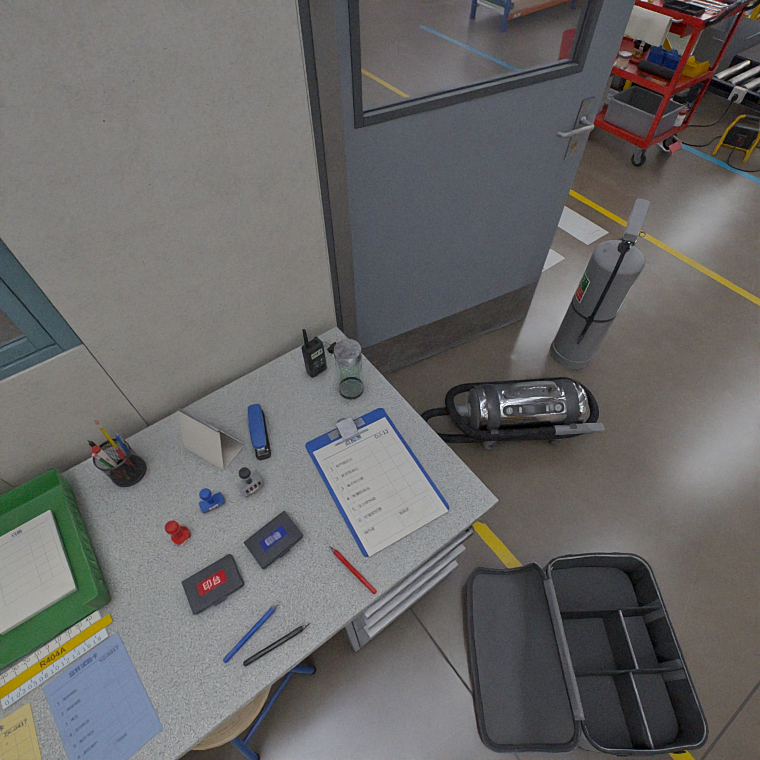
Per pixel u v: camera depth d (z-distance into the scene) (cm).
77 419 114.0
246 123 92.0
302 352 126.7
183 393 129.8
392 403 128.6
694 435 207.4
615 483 194.6
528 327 245.2
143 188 88.4
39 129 73.4
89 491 114.5
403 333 209.2
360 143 133.4
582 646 159.7
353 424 122.6
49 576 101.4
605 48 147.3
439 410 194.7
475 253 191.5
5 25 64.0
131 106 78.7
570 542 180.7
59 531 108.4
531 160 167.9
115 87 75.7
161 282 103.5
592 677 154.5
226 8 77.7
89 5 67.6
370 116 128.5
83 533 106.1
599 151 345.3
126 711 88.7
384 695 152.7
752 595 169.3
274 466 117.9
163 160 87.3
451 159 151.7
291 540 105.3
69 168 79.2
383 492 113.3
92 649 94.8
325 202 116.1
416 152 143.9
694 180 322.6
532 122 155.6
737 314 249.4
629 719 145.1
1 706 89.4
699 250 279.8
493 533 182.9
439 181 156.1
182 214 96.2
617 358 232.8
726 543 180.0
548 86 148.0
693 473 196.9
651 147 348.0
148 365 116.2
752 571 174.0
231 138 92.1
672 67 307.4
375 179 144.3
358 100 123.8
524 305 238.5
